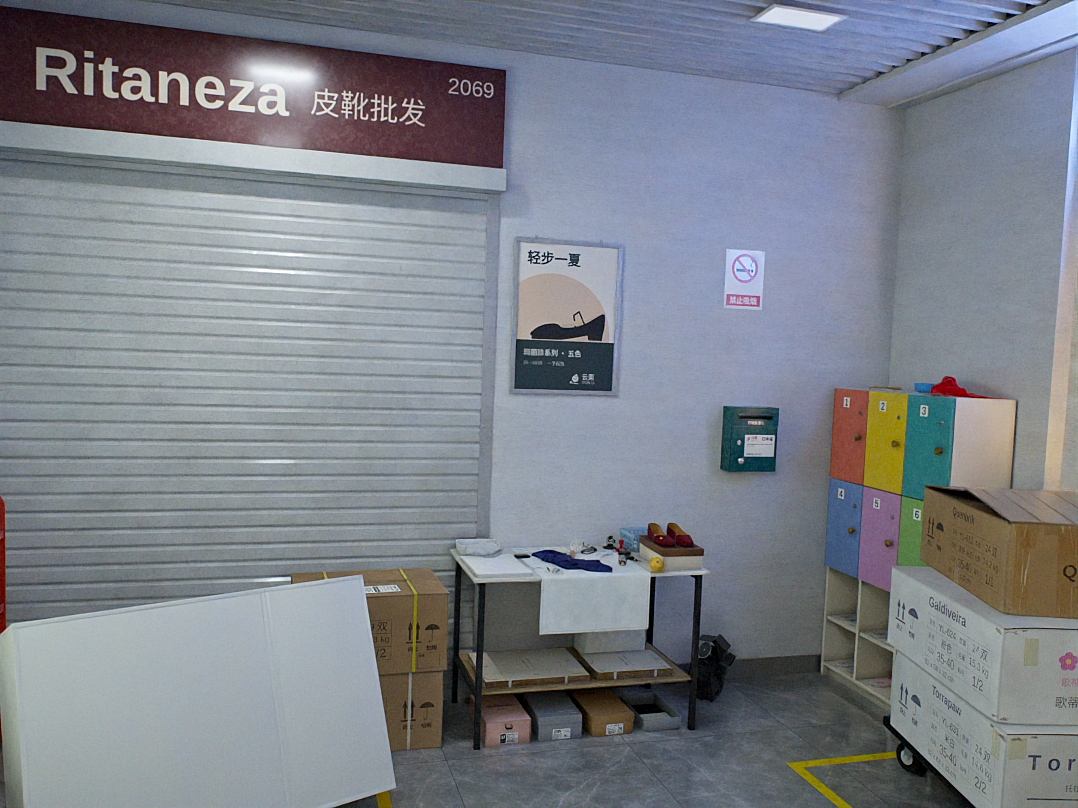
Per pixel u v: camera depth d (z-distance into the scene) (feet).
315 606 10.591
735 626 15.639
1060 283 12.640
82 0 12.112
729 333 15.177
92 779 8.725
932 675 11.049
